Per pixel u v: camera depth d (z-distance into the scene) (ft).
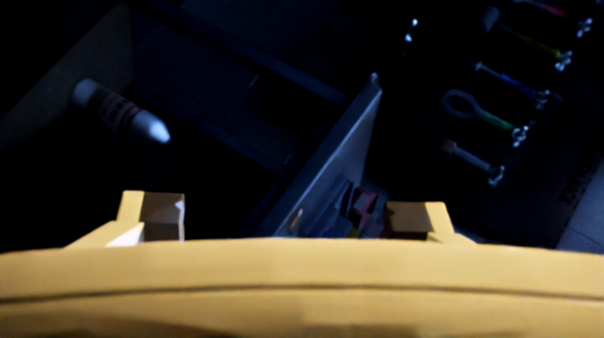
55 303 0.213
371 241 0.242
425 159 9.017
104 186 8.652
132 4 7.942
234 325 0.206
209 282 0.218
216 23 9.807
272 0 10.043
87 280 0.220
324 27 9.899
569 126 9.379
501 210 8.782
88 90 8.045
